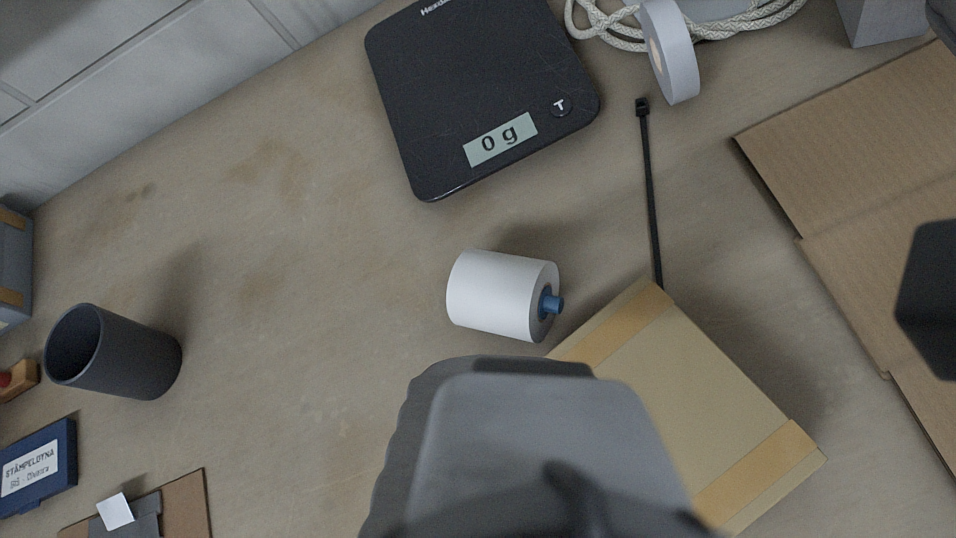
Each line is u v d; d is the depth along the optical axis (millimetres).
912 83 406
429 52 556
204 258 582
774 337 386
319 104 607
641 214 447
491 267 409
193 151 646
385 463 207
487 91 516
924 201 377
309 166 580
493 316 404
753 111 447
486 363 134
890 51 428
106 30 563
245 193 596
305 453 469
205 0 572
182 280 581
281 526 454
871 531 331
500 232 482
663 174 453
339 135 582
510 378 111
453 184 493
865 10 401
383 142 560
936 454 334
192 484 489
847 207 392
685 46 409
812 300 386
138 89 629
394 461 208
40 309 640
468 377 111
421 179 506
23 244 674
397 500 187
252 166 606
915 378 345
